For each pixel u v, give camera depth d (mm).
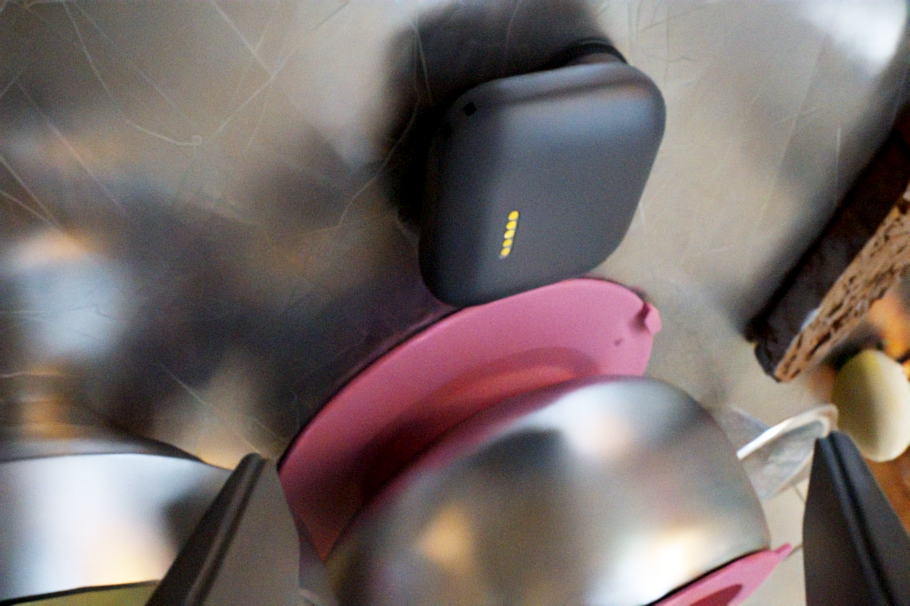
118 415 144
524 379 199
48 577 85
